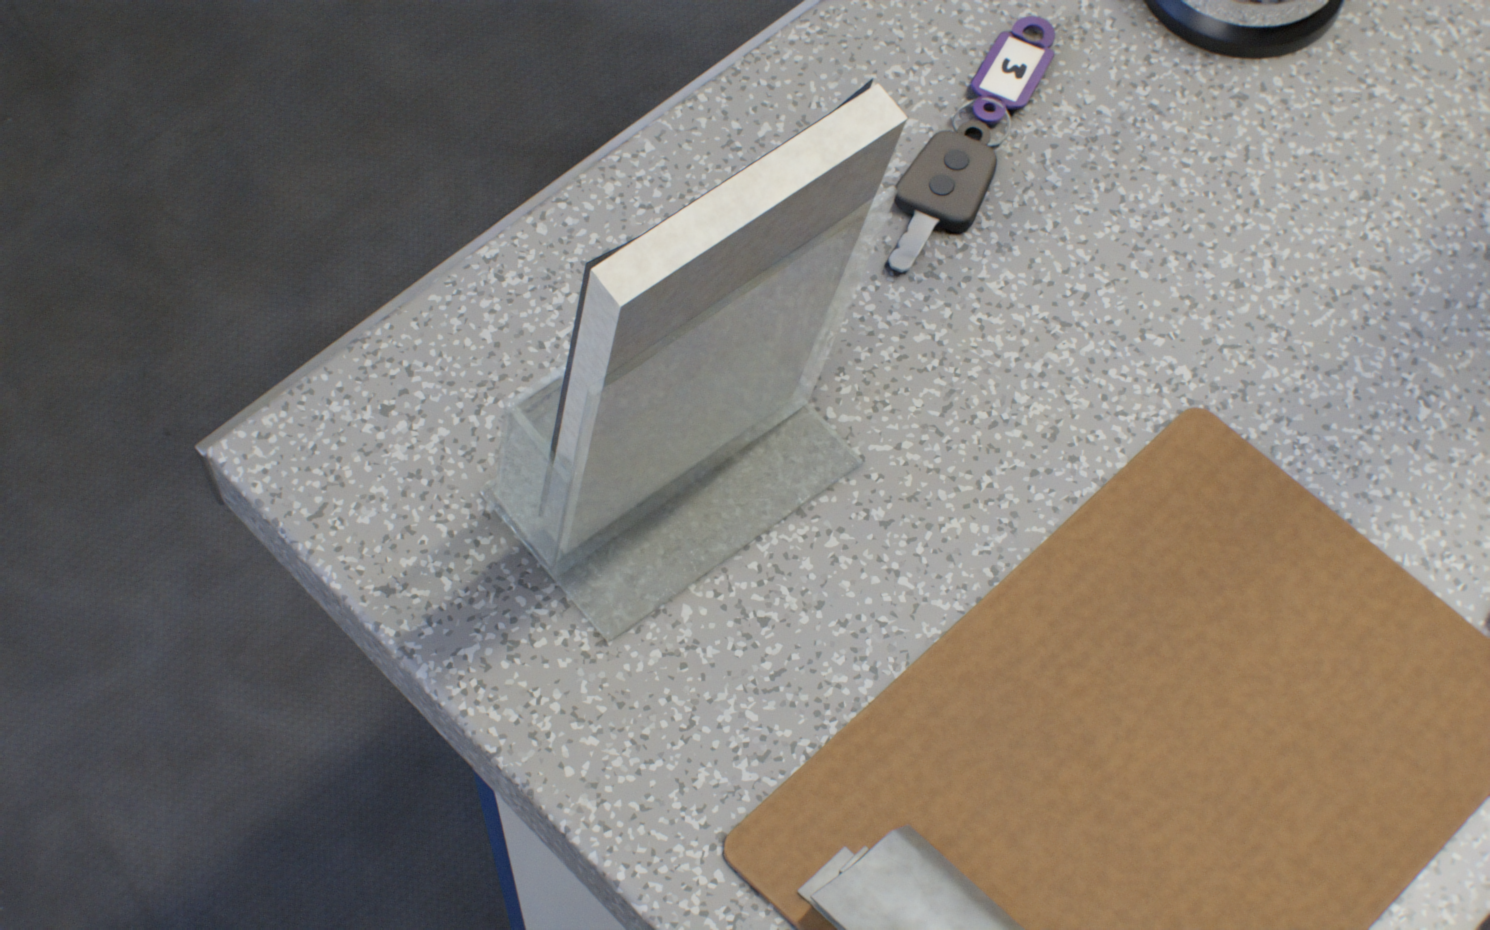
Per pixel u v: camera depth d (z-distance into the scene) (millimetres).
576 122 2152
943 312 925
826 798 830
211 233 2098
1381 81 978
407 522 884
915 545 879
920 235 935
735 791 834
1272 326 922
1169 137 964
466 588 871
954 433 900
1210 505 882
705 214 681
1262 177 955
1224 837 822
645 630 863
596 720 847
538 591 871
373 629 865
